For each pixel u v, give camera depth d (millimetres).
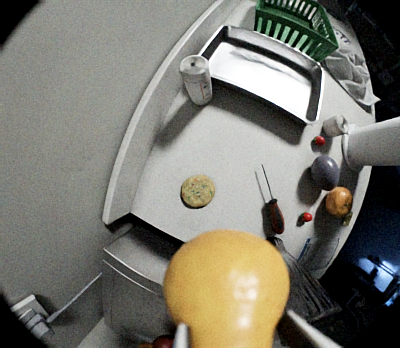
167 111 255
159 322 178
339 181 210
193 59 151
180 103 256
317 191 221
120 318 201
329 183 171
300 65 206
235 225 248
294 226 230
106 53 90
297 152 226
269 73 225
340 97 197
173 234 267
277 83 224
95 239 201
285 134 229
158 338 147
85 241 172
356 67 142
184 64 153
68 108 87
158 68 185
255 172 240
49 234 95
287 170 231
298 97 218
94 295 212
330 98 204
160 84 188
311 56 182
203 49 206
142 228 305
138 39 113
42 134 69
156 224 271
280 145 231
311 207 223
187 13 140
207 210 255
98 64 91
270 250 51
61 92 71
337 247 208
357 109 186
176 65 195
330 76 197
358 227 887
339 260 932
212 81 233
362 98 173
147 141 238
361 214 882
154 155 267
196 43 202
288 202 232
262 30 182
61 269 110
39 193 79
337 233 210
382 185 781
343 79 181
